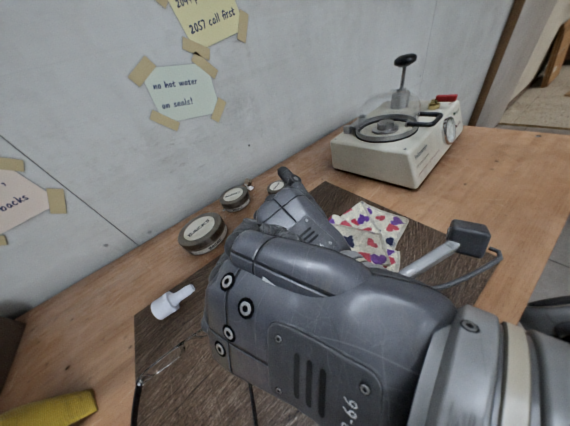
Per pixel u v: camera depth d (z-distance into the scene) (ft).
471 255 0.475
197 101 1.239
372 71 2.084
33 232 1.044
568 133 5.310
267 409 0.582
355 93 2.069
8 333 0.972
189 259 1.142
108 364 0.800
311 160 1.691
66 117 0.946
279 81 1.513
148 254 1.267
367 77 2.077
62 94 0.910
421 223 0.939
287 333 0.224
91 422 0.667
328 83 1.802
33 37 0.804
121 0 0.899
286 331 0.224
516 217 0.851
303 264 0.243
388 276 0.234
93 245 1.231
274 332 0.231
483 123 5.254
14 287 1.090
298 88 1.637
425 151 1.090
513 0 3.486
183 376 0.699
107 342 0.874
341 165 1.390
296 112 1.725
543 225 0.797
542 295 2.865
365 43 1.867
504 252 0.755
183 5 1.023
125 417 0.654
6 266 1.036
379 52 2.029
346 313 0.206
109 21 0.903
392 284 0.218
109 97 1.004
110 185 1.157
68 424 0.638
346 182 1.334
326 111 1.930
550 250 0.722
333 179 1.398
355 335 0.193
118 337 0.879
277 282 0.252
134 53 0.993
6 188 0.923
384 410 0.174
